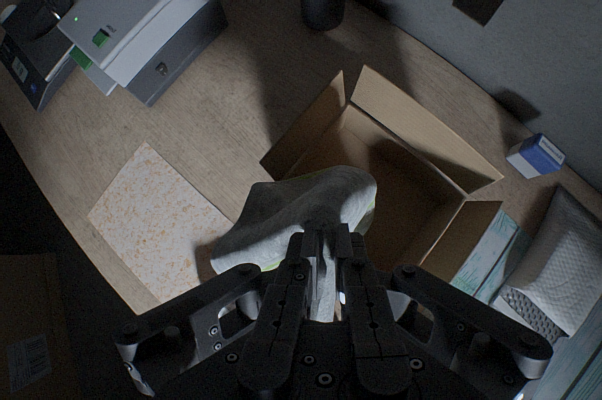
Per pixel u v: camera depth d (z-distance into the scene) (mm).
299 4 533
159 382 71
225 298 100
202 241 477
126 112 535
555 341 378
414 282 98
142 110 531
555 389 369
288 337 73
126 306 1381
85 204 514
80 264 1446
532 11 293
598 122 333
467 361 70
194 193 492
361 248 134
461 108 467
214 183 492
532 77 366
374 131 406
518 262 412
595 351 371
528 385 60
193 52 508
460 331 78
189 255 476
